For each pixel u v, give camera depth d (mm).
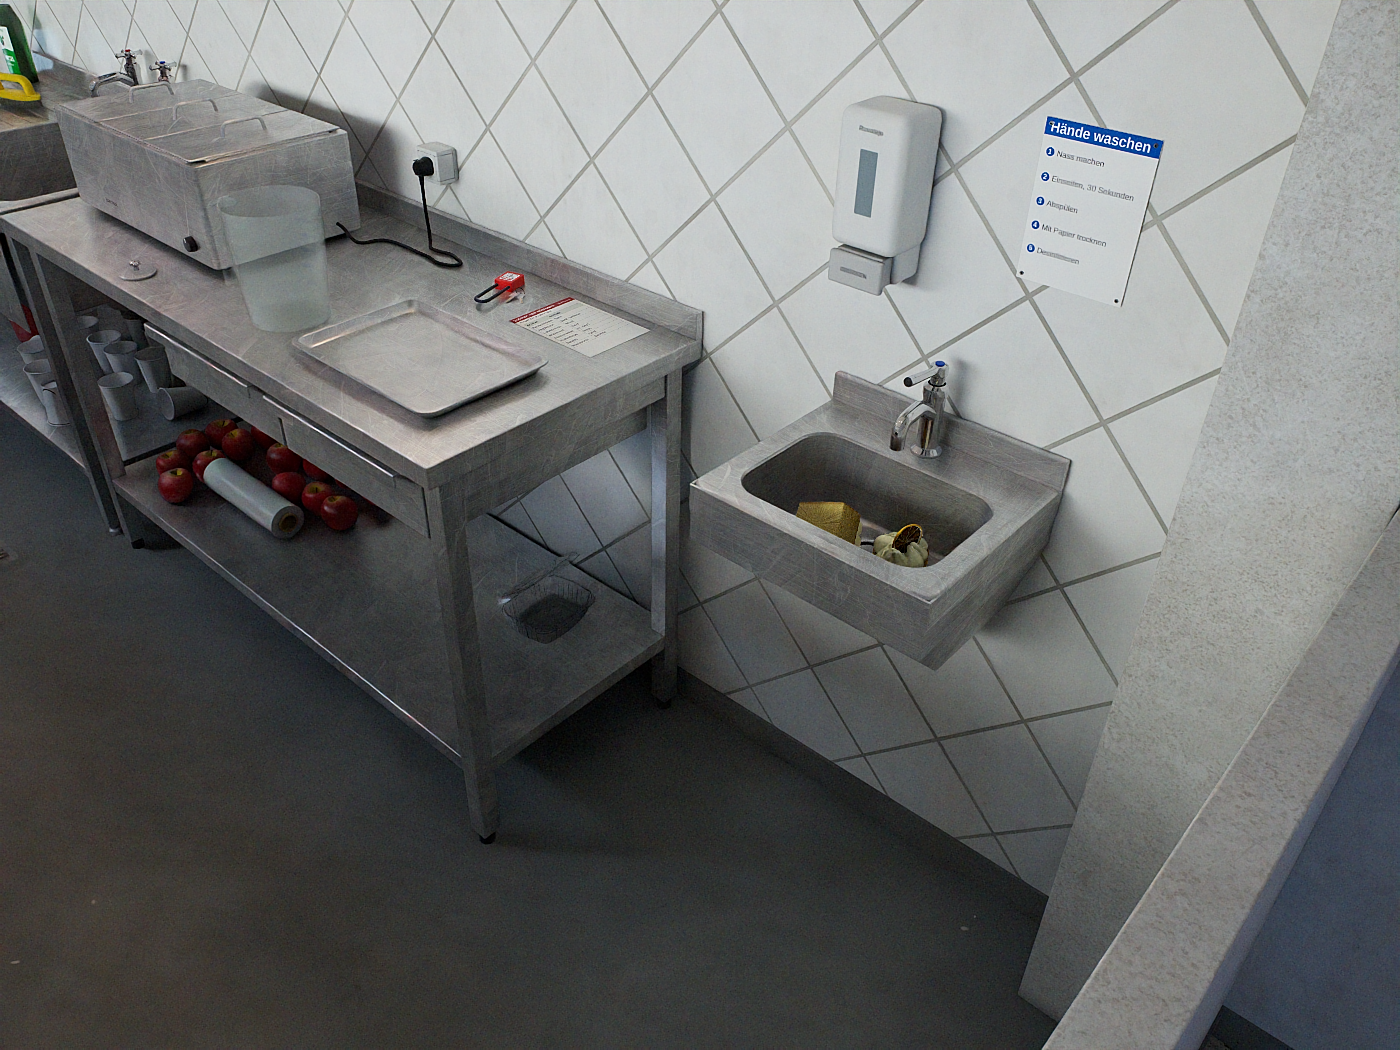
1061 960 1783
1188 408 1424
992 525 1513
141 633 2610
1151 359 1429
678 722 2409
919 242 1560
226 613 2676
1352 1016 1648
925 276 1603
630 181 1919
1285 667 1311
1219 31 1220
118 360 3122
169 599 2715
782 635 2161
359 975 1900
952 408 1669
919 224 1535
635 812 2203
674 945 1960
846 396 1777
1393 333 1087
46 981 1878
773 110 1658
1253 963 1730
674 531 2174
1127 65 1299
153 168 2116
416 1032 1818
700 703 2439
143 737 2340
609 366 1860
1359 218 1065
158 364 3099
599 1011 1855
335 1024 1826
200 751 2311
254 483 2595
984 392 1619
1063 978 1798
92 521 2976
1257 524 1260
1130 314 1423
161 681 2479
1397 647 972
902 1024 1847
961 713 1925
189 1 2646
